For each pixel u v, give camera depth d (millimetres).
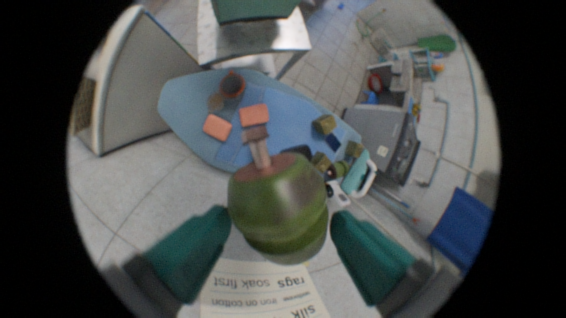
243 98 354
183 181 275
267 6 155
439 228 242
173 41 181
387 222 615
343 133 505
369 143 934
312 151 493
